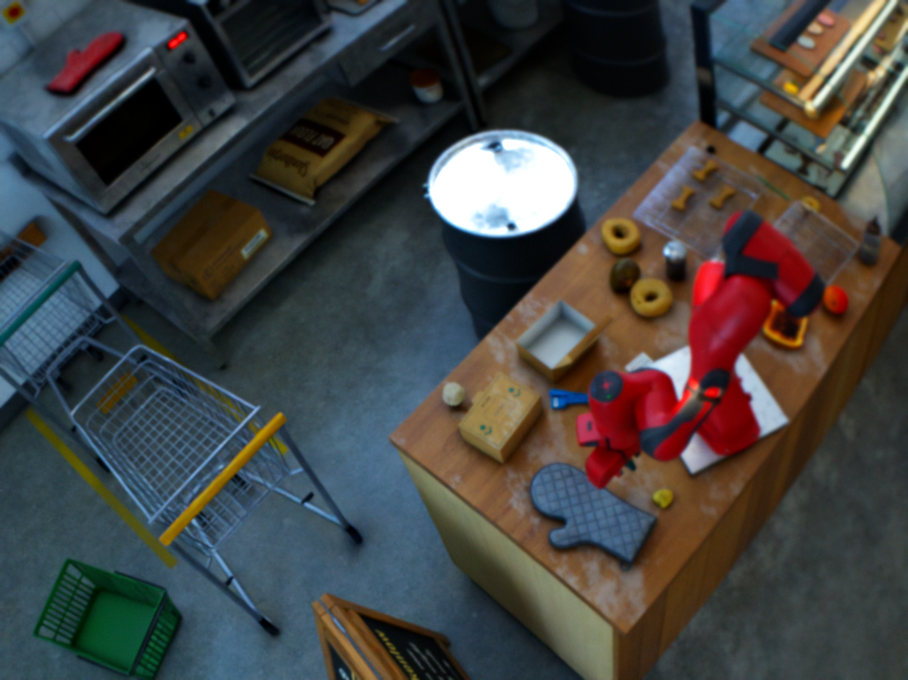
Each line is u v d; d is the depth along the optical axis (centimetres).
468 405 220.3
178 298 323.2
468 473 214.4
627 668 229.7
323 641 244.4
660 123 333.1
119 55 256.6
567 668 278.5
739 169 214.0
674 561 189.4
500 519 207.8
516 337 221.8
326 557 321.3
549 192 255.0
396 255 355.0
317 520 327.4
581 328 216.0
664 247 204.3
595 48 324.4
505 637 289.3
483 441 208.6
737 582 265.9
